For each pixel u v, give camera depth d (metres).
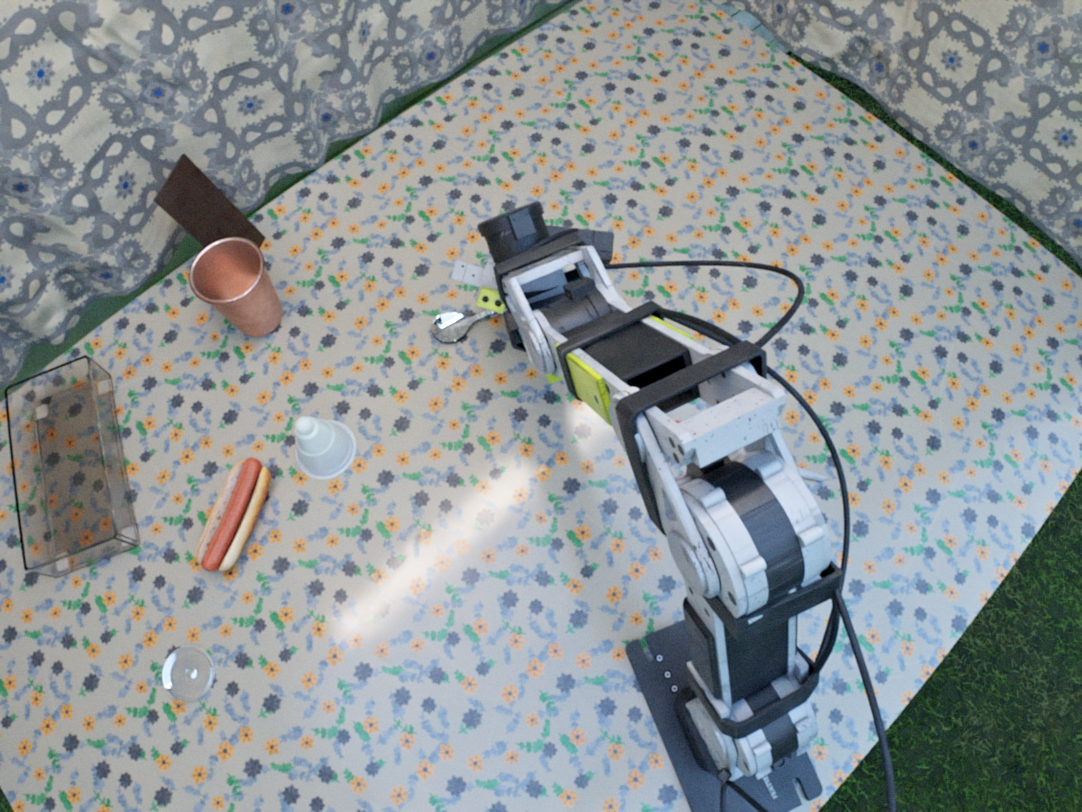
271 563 0.747
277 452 0.795
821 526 0.382
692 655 0.516
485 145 0.964
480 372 0.832
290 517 0.766
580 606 0.729
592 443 0.797
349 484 0.781
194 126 0.774
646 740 0.678
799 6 0.972
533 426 0.806
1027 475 0.778
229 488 0.750
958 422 0.804
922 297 0.869
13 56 0.580
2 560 0.745
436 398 0.820
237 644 0.714
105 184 0.749
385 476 0.784
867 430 0.801
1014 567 1.512
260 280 0.767
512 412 0.812
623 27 1.057
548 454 0.793
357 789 0.661
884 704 0.686
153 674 0.701
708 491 0.395
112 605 0.728
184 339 0.852
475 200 0.928
